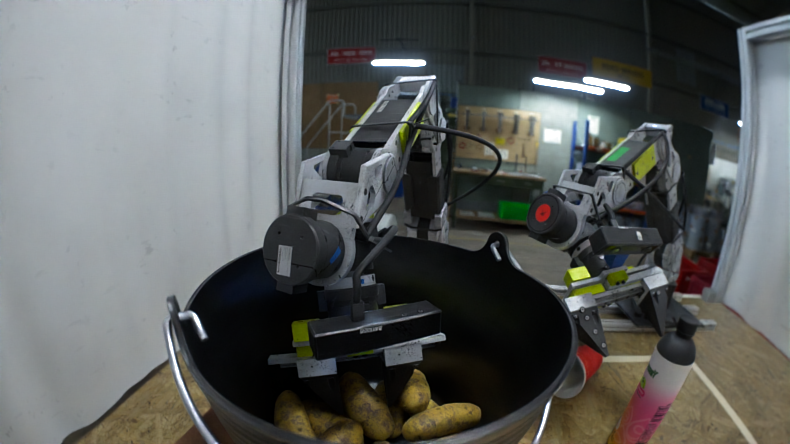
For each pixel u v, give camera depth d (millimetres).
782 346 338
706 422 278
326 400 337
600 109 4292
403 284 437
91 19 257
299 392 404
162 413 352
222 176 600
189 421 351
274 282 375
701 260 2416
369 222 346
